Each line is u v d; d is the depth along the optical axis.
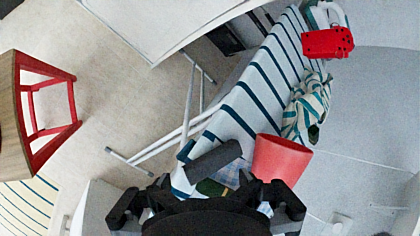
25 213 0.516
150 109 1.036
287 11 0.304
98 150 0.889
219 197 0.118
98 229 0.487
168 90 1.078
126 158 0.996
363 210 0.237
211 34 1.072
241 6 0.248
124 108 0.947
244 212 0.093
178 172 0.232
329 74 0.320
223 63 1.266
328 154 0.437
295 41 0.326
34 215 0.575
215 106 0.579
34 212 0.580
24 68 0.210
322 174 0.417
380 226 0.157
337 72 0.559
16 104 0.173
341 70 0.543
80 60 0.740
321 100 0.283
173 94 1.101
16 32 0.376
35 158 0.234
